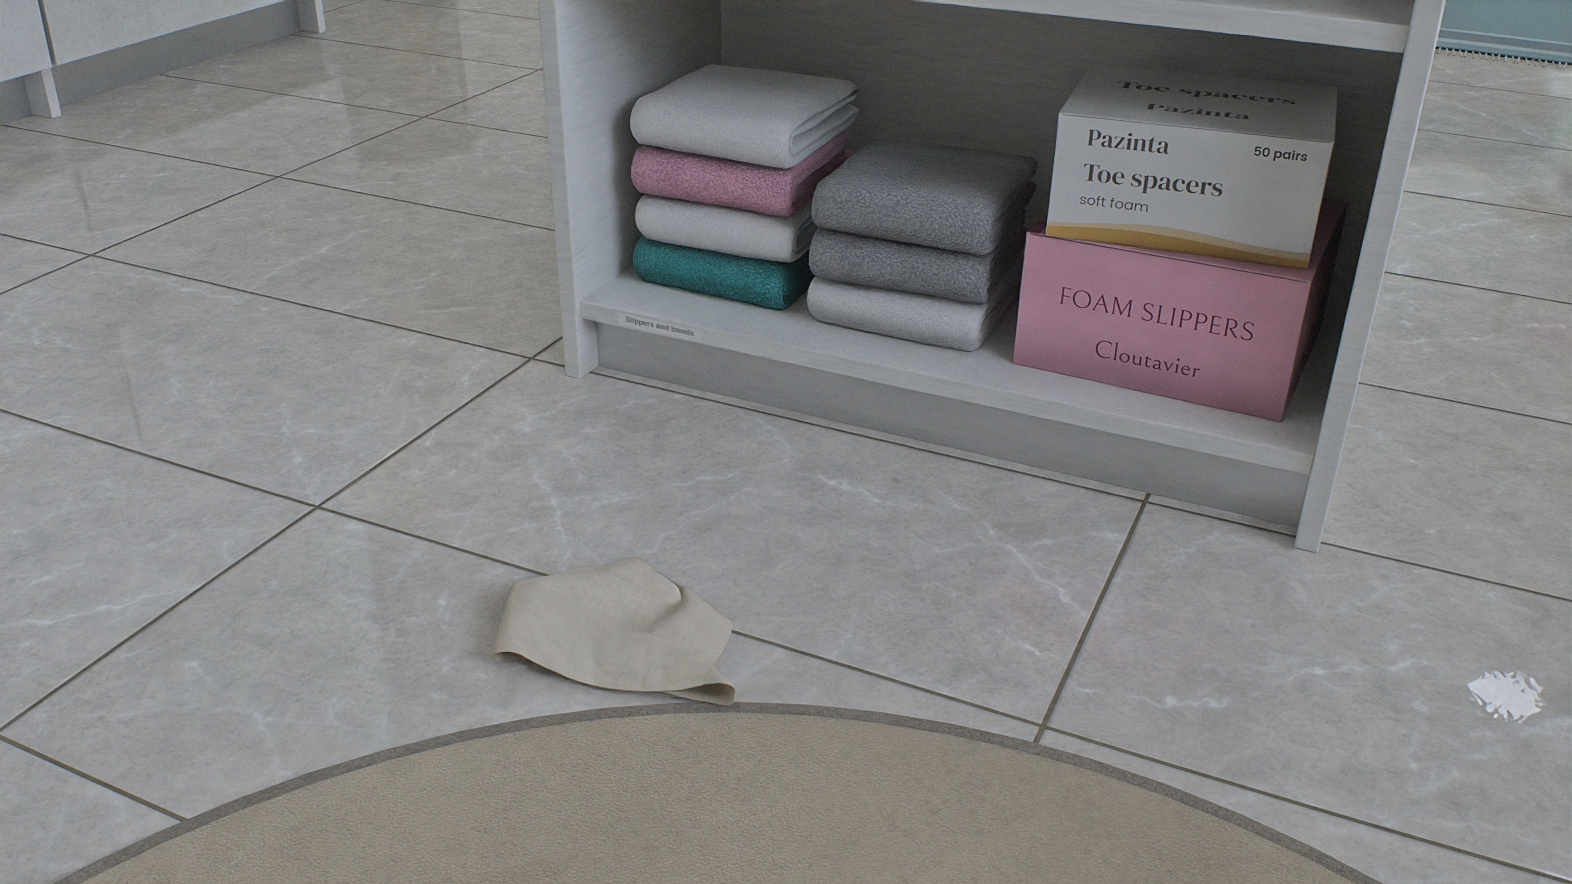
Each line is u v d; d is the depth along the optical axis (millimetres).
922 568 1059
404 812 827
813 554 1075
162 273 1554
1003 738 886
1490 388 1327
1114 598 1027
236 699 923
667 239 1296
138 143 1965
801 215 1256
